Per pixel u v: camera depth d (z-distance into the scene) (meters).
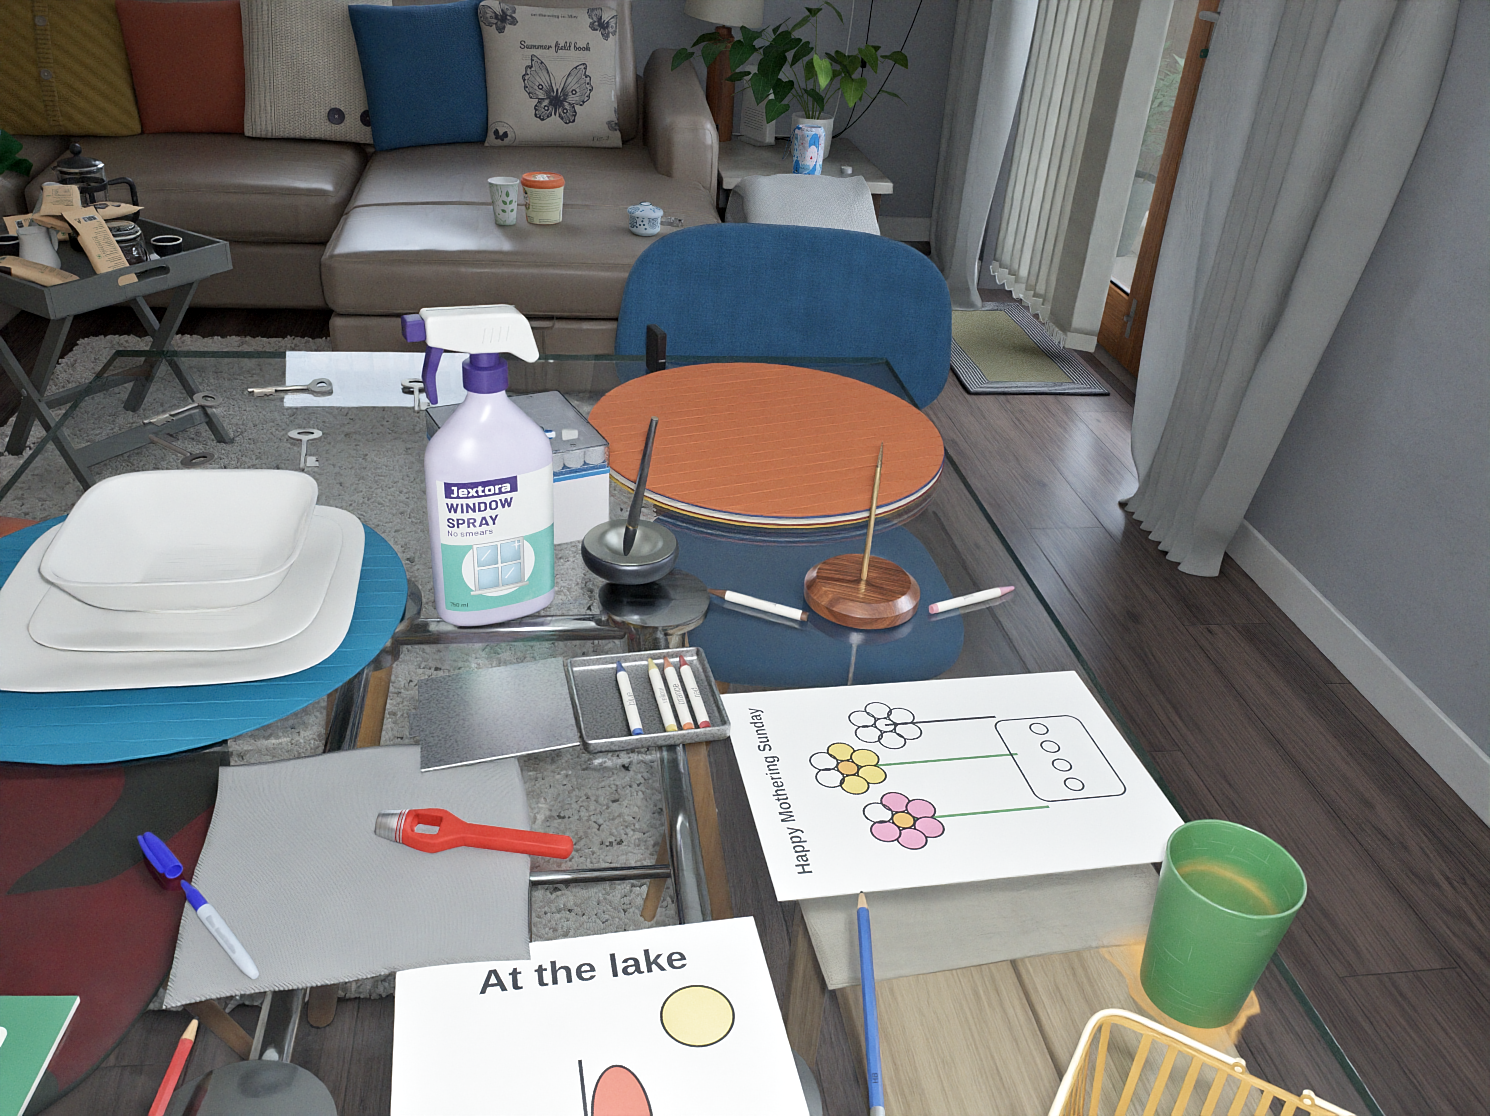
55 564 0.883
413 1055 0.632
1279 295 2.366
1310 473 2.448
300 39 3.571
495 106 3.738
